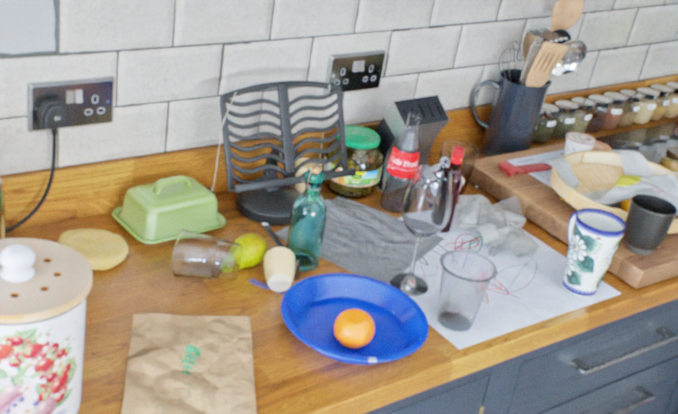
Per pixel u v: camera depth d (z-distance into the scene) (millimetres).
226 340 1437
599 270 1695
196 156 1793
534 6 2186
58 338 1135
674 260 1811
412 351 1445
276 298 1569
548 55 2087
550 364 1736
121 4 1567
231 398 1317
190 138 1775
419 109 1928
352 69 1925
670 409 2157
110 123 1658
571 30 2308
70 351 1165
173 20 1641
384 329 1537
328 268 1678
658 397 2088
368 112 2024
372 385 1406
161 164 1753
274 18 1764
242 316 1501
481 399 1646
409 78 2053
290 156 1755
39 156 1608
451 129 2202
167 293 1535
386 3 1911
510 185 1998
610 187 2053
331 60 1883
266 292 1580
